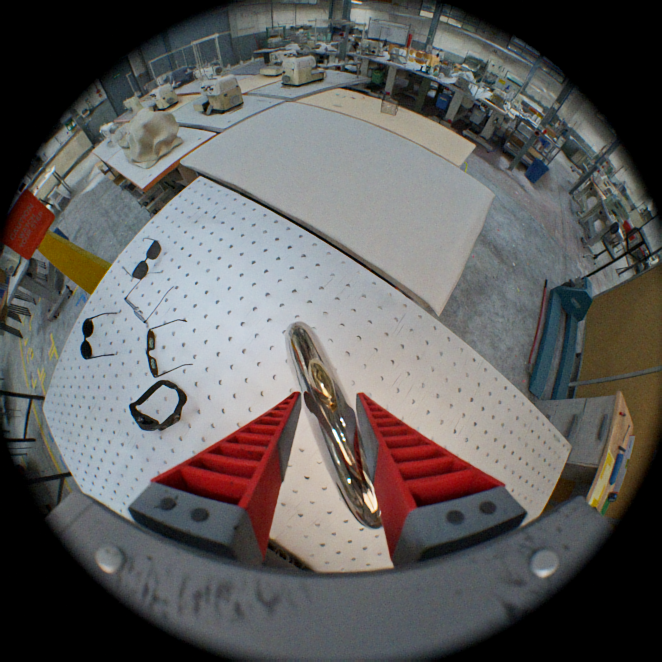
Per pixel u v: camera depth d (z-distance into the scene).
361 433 0.116
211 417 0.480
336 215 0.705
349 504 0.107
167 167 0.808
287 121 0.891
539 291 1.630
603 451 0.482
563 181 2.628
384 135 0.884
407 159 0.833
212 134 0.887
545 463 0.474
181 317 0.539
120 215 1.615
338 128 0.881
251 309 0.556
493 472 0.472
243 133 0.851
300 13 2.554
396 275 0.656
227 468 0.060
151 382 0.487
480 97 1.583
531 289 1.624
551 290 1.594
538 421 0.513
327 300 0.573
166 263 0.579
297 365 0.157
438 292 0.649
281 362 0.527
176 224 0.620
